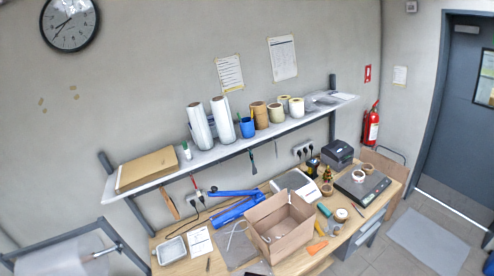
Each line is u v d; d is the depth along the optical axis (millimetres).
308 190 1310
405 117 1750
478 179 1313
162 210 1242
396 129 1894
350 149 1488
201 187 1322
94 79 812
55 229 910
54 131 782
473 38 1058
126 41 826
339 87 1612
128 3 763
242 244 1103
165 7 850
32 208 803
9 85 593
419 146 1683
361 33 1525
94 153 923
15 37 544
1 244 646
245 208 1292
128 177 836
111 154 971
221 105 929
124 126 961
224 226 1246
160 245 1118
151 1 808
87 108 838
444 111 1542
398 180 1595
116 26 778
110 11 738
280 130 1078
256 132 1098
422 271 1247
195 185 1197
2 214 696
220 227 1242
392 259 1461
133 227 1180
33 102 686
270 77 1269
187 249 1114
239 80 1177
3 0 430
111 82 858
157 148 1089
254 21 1084
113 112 910
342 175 1460
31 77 647
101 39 766
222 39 1043
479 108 1195
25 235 804
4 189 685
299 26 1229
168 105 1038
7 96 601
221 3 964
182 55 978
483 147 1226
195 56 1011
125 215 1125
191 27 945
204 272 965
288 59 1280
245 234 1165
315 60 1390
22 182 743
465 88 1276
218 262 1014
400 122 1823
